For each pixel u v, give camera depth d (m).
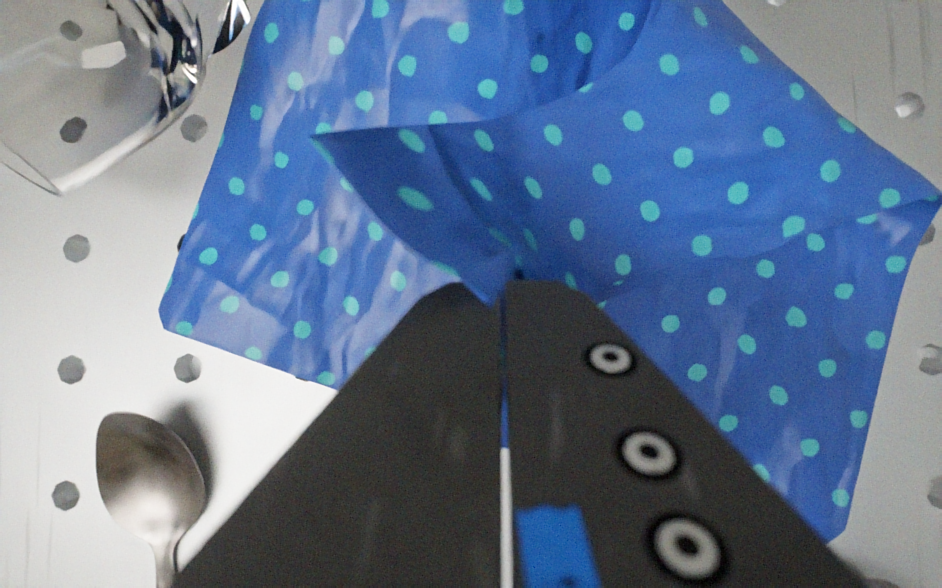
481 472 0.061
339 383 0.213
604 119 0.180
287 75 0.211
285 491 0.061
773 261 0.210
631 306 0.206
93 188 0.226
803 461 0.203
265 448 0.214
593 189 0.179
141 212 0.224
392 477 0.061
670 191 0.186
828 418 0.204
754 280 0.210
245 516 0.058
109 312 0.221
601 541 0.053
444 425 0.068
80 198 0.226
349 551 0.054
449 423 0.068
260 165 0.220
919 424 0.205
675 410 0.068
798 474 0.203
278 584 0.051
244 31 0.229
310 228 0.218
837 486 0.203
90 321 0.221
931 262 0.210
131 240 0.223
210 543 0.056
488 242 0.110
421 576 0.051
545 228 0.162
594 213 0.179
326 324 0.215
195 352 0.219
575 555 0.052
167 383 0.218
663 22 0.178
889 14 0.218
